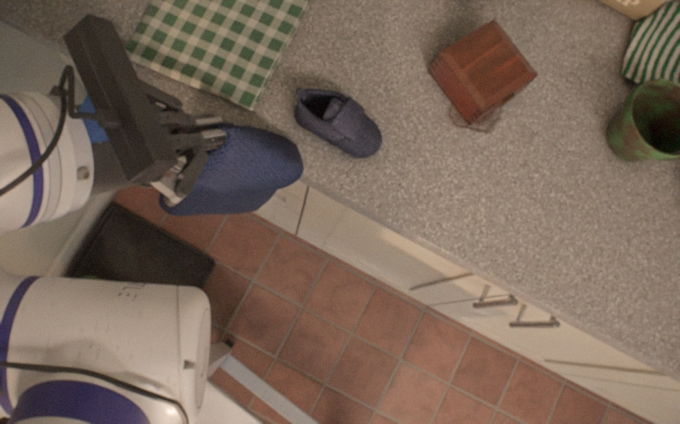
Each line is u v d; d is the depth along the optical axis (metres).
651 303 0.772
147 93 0.527
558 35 0.856
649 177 0.816
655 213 0.804
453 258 0.773
